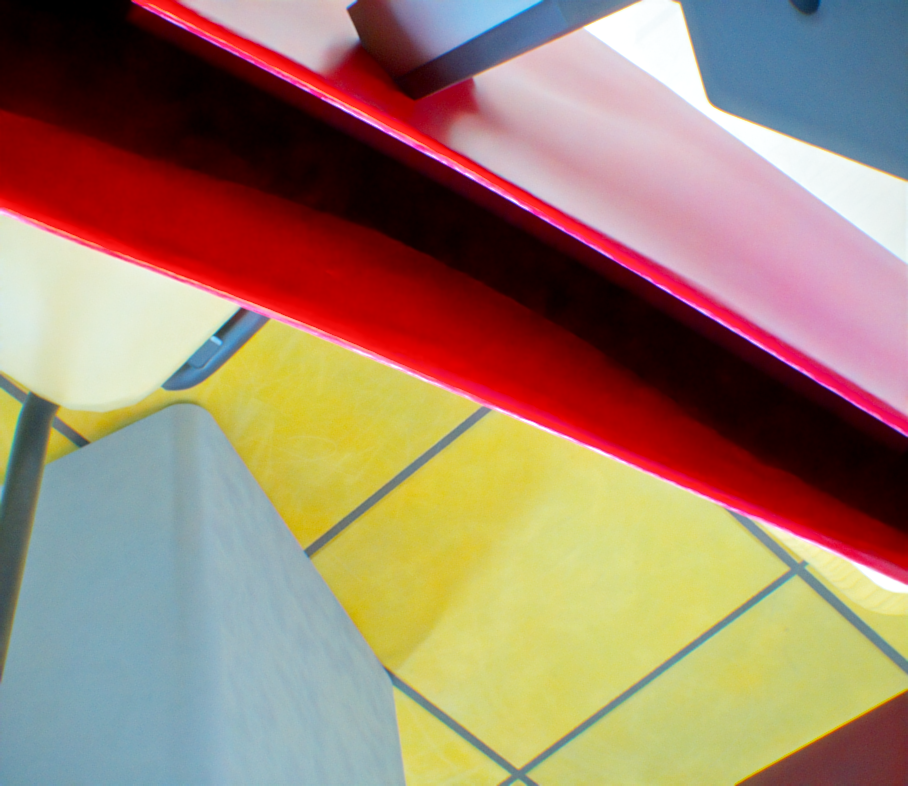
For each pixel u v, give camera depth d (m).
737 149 0.175
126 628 1.573
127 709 1.506
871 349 0.136
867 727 0.147
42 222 0.113
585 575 1.922
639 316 0.217
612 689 1.996
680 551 1.920
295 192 0.189
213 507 1.672
